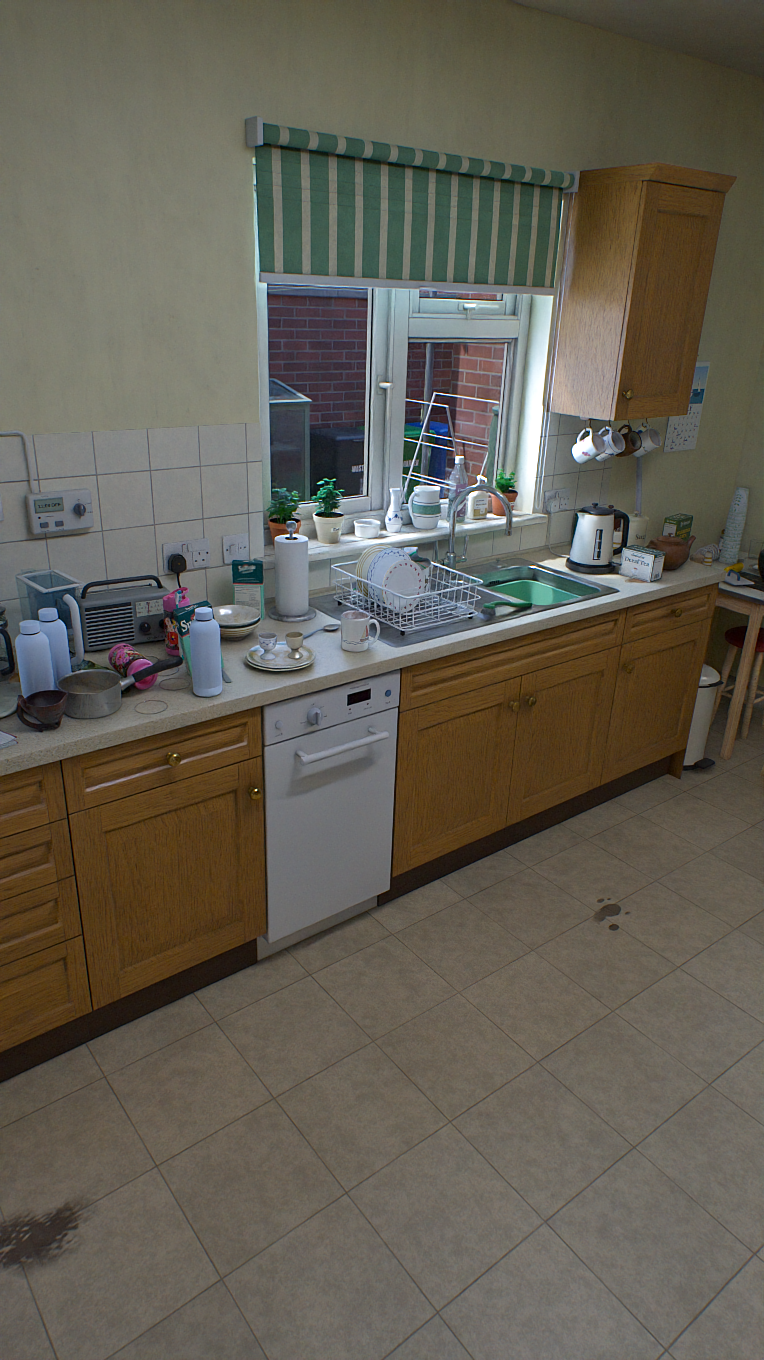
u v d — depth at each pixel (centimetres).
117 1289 173.7
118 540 241.2
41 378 216.0
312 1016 239.9
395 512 302.9
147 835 211.2
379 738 239.7
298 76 229.7
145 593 236.2
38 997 208.0
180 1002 243.0
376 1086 219.4
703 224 298.5
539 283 301.3
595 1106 216.4
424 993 249.2
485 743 279.4
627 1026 240.7
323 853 250.4
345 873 259.0
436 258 272.3
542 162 287.1
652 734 341.4
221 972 250.2
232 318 240.5
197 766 213.2
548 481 339.6
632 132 306.5
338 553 282.5
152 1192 192.1
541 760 301.5
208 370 241.3
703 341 370.0
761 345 396.4
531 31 268.0
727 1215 192.1
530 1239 185.5
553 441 333.7
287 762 230.3
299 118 233.5
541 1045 233.4
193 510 251.9
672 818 339.7
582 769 319.8
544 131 283.4
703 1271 180.9
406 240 263.6
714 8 261.5
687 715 353.0
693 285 306.1
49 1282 174.6
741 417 406.3
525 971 258.9
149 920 220.4
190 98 215.5
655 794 356.0
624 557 317.3
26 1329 166.8
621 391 300.8
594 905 288.6
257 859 235.7
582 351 307.4
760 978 260.0
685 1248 185.1
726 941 274.6
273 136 225.2
